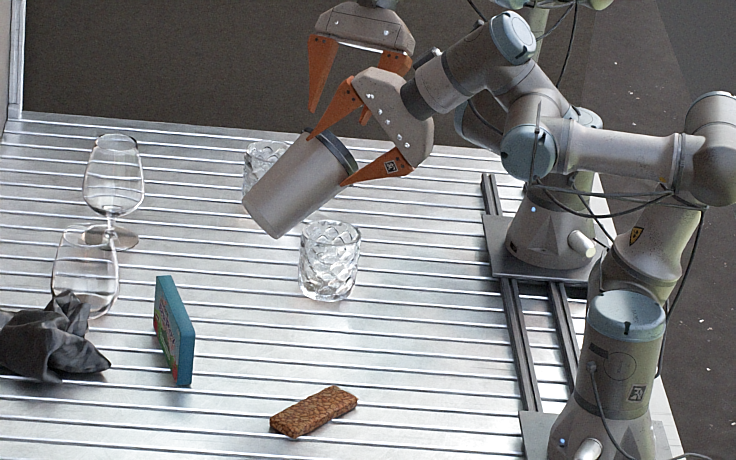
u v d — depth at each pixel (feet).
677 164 7.506
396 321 9.060
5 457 7.819
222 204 9.886
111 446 7.979
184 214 9.751
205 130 10.610
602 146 7.552
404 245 9.744
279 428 8.157
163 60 14.349
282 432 8.154
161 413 8.202
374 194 10.158
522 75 7.823
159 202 9.834
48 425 8.041
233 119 14.558
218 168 10.230
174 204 9.832
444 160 10.596
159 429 8.121
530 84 7.833
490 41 7.768
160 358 8.573
